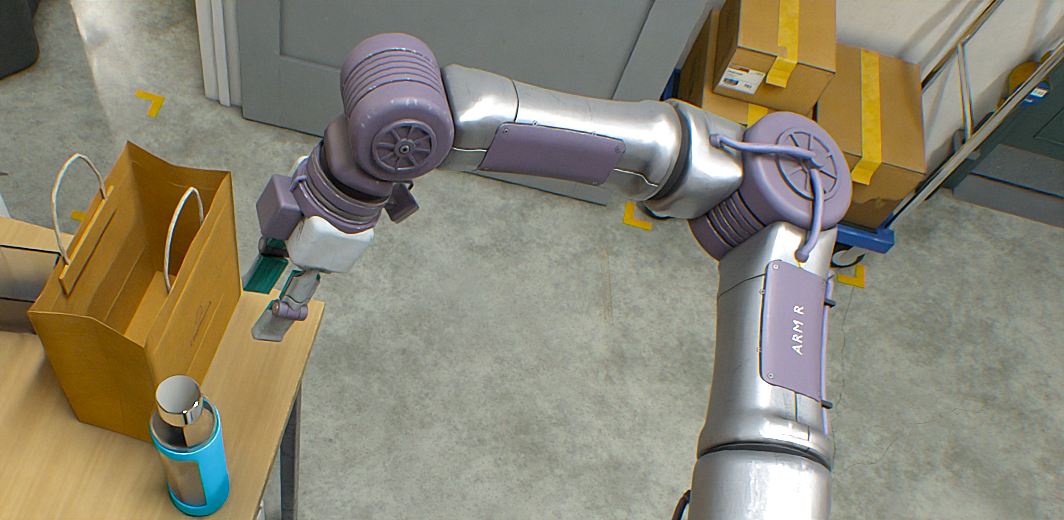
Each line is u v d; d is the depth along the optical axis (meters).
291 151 2.381
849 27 2.274
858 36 2.290
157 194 1.011
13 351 1.092
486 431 2.079
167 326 0.900
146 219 1.074
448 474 2.017
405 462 2.017
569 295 2.285
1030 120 2.472
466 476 2.021
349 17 2.068
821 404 0.623
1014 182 2.660
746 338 0.616
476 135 0.575
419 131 0.554
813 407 0.603
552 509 2.012
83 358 0.925
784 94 2.092
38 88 2.367
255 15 2.098
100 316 1.027
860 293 2.412
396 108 0.538
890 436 2.217
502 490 2.017
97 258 0.968
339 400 2.066
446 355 2.158
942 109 2.417
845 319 2.365
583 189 2.388
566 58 2.051
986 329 2.412
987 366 2.355
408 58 0.556
